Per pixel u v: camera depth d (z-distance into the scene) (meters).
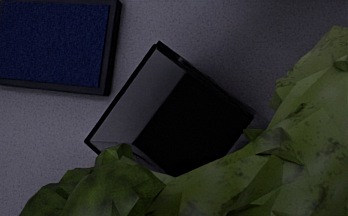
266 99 0.321
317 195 0.142
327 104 0.151
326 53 0.168
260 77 0.323
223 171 0.136
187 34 0.343
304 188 0.143
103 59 0.352
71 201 0.122
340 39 0.169
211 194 0.130
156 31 0.351
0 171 0.382
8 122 0.385
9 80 0.376
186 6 0.346
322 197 0.142
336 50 0.161
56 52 0.364
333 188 0.144
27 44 0.373
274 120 0.162
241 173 0.137
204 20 0.340
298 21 0.319
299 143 0.146
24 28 0.375
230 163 0.138
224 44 0.334
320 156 0.145
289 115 0.155
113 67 0.360
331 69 0.160
